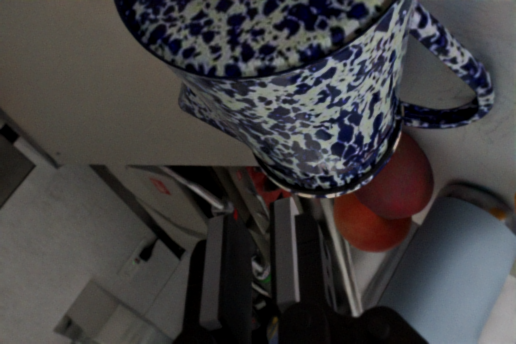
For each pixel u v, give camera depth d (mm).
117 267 1501
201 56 236
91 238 1362
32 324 1305
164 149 681
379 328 128
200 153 680
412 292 450
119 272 1510
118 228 1437
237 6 243
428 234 476
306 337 134
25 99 618
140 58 531
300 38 228
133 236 1507
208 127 626
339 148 324
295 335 136
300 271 155
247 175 860
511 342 4147
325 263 161
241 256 177
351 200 538
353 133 313
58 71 565
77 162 739
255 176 964
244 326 163
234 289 162
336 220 556
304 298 148
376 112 311
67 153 719
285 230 162
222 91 248
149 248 1557
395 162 450
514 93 365
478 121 413
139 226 1512
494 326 4104
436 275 449
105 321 1361
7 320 1230
